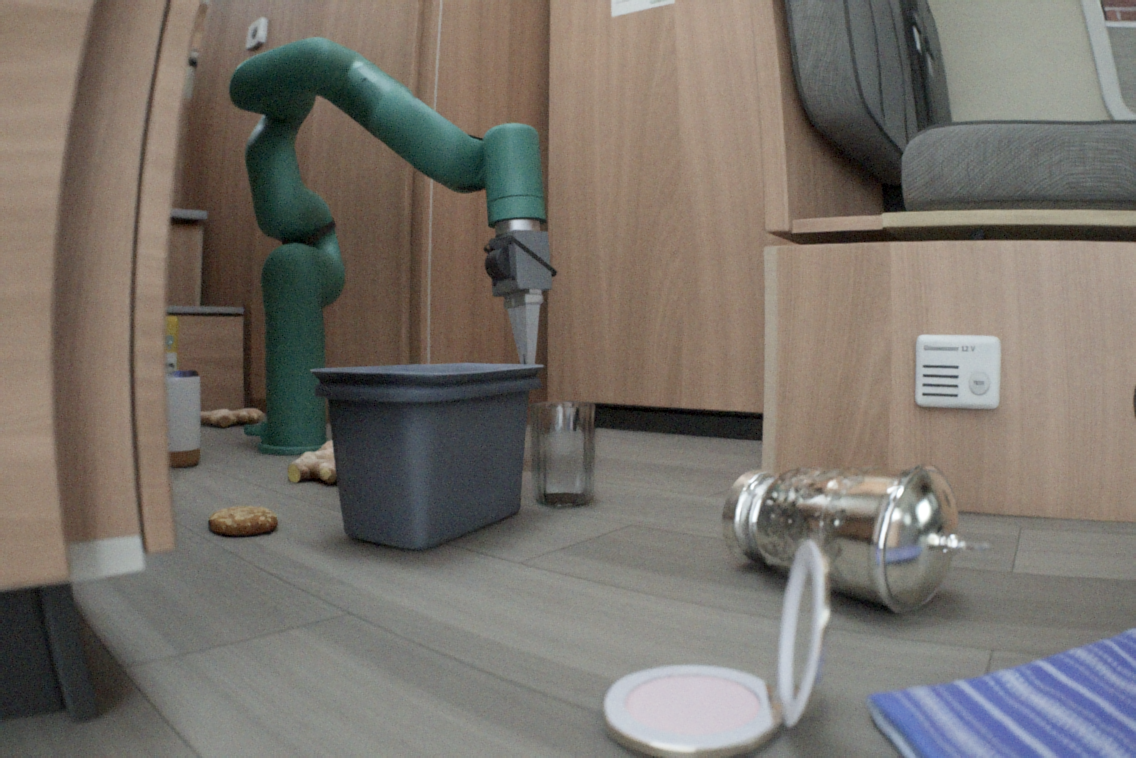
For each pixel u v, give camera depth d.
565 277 1.443
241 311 1.625
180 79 0.256
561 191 1.457
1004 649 0.316
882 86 0.826
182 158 1.986
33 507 0.202
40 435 0.206
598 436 1.293
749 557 0.506
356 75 0.952
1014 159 0.593
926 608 0.395
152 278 0.257
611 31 1.349
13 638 0.222
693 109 1.247
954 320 0.639
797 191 0.775
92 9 0.204
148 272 0.255
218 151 1.804
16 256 0.195
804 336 0.744
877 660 0.331
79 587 0.392
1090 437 0.548
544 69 1.485
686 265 1.273
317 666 0.332
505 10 1.380
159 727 0.245
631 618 0.417
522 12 1.421
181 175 1.990
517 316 0.936
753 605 0.430
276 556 0.518
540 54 1.472
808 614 0.273
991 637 0.335
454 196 1.303
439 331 1.289
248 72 0.934
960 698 0.255
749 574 0.494
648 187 1.315
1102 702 0.216
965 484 0.634
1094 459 0.545
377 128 0.914
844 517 0.403
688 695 0.295
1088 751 0.186
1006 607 0.375
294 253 1.011
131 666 0.297
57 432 0.224
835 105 0.741
